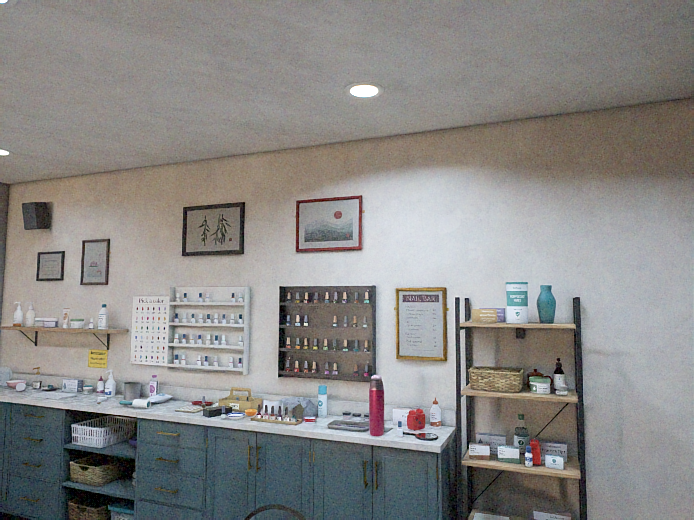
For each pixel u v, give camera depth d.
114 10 1.810
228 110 2.745
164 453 3.114
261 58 2.159
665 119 2.587
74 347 4.042
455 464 2.801
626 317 2.584
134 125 2.985
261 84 2.416
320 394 3.068
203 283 3.610
